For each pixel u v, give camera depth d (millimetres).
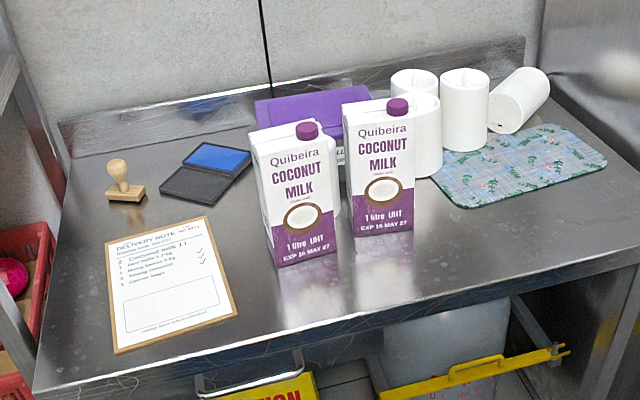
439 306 793
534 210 900
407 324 1208
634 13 918
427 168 975
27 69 1035
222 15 1064
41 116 1055
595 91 1060
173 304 796
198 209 967
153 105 1101
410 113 777
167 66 1094
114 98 1105
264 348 756
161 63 1088
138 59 1073
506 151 1025
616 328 993
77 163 1109
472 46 1198
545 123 1094
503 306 1227
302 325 756
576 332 1294
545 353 1228
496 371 1204
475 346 1204
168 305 795
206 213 957
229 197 987
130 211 977
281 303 788
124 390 738
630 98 971
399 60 1173
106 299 820
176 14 1044
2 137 1094
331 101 1002
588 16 1033
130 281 837
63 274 867
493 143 1048
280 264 838
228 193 996
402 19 1153
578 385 1329
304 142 741
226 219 940
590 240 839
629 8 926
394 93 1008
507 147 1035
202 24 1065
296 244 828
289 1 1079
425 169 975
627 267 930
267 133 765
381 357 1340
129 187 1000
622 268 944
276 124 954
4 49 967
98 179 1060
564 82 1149
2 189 1155
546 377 1480
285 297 796
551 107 1138
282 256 832
